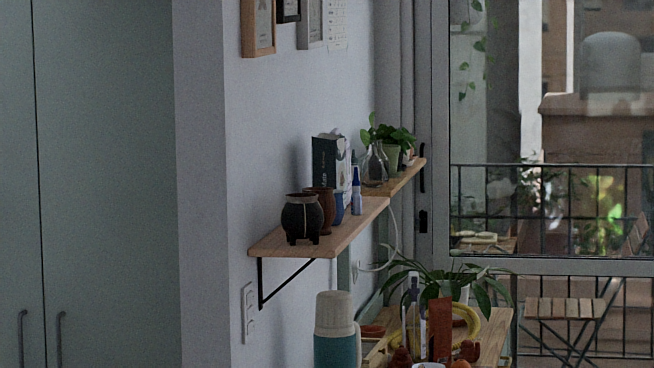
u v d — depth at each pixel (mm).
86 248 3359
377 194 3961
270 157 3296
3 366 3435
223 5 2886
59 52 3308
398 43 4685
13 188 3372
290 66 3490
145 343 3364
